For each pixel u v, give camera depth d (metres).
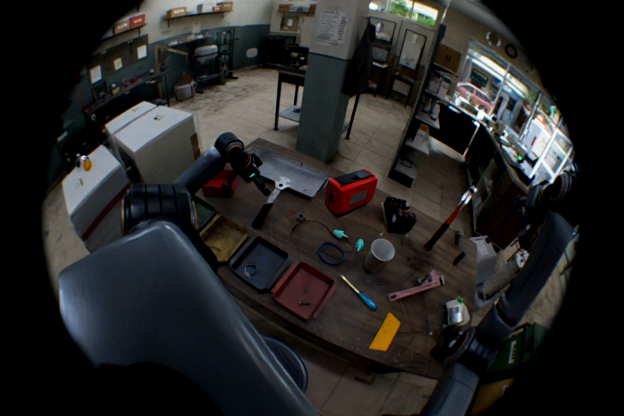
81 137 1.911
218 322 0.100
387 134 3.283
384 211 0.901
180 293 0.106
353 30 1.296
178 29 2.565
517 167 1.468
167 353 0.079
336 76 1.653
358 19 1.243
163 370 0.070
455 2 1.815
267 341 1.011
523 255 1.024
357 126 3.281
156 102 3.106
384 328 0.572
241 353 0.091
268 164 1.003
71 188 0.719
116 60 1.792
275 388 0.081
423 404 0.891
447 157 3.231
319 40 1.458
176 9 1.989
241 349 0.093
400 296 0.641
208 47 3.146
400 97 4.781
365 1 1.129
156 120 1.275
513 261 1.017
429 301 0.647
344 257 0.739
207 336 0.093
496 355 0.190
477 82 3.368
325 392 1.011
